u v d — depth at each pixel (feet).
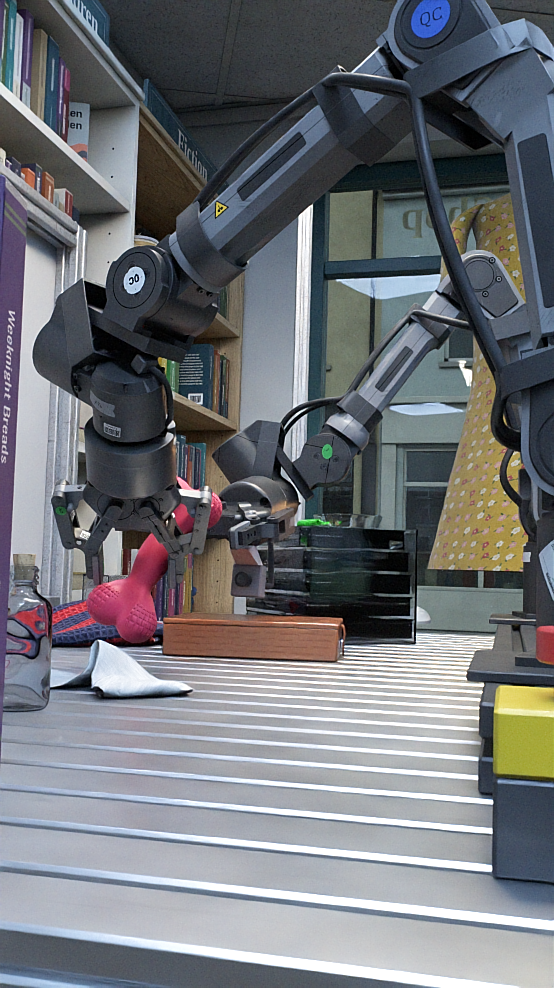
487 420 7.803
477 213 8.191
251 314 10.009
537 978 0.768
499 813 1.015
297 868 1.029
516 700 1.094
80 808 1.251
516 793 1.012
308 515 10.121
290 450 9.786
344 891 0.961
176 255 2.343
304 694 2.424
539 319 1.851
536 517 3.569
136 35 8.870
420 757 1.656
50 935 0.840
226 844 1.127
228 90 9.884
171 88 9.873
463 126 2.187
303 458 3.644
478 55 1.891
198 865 1.030
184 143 8.309
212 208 2.307
